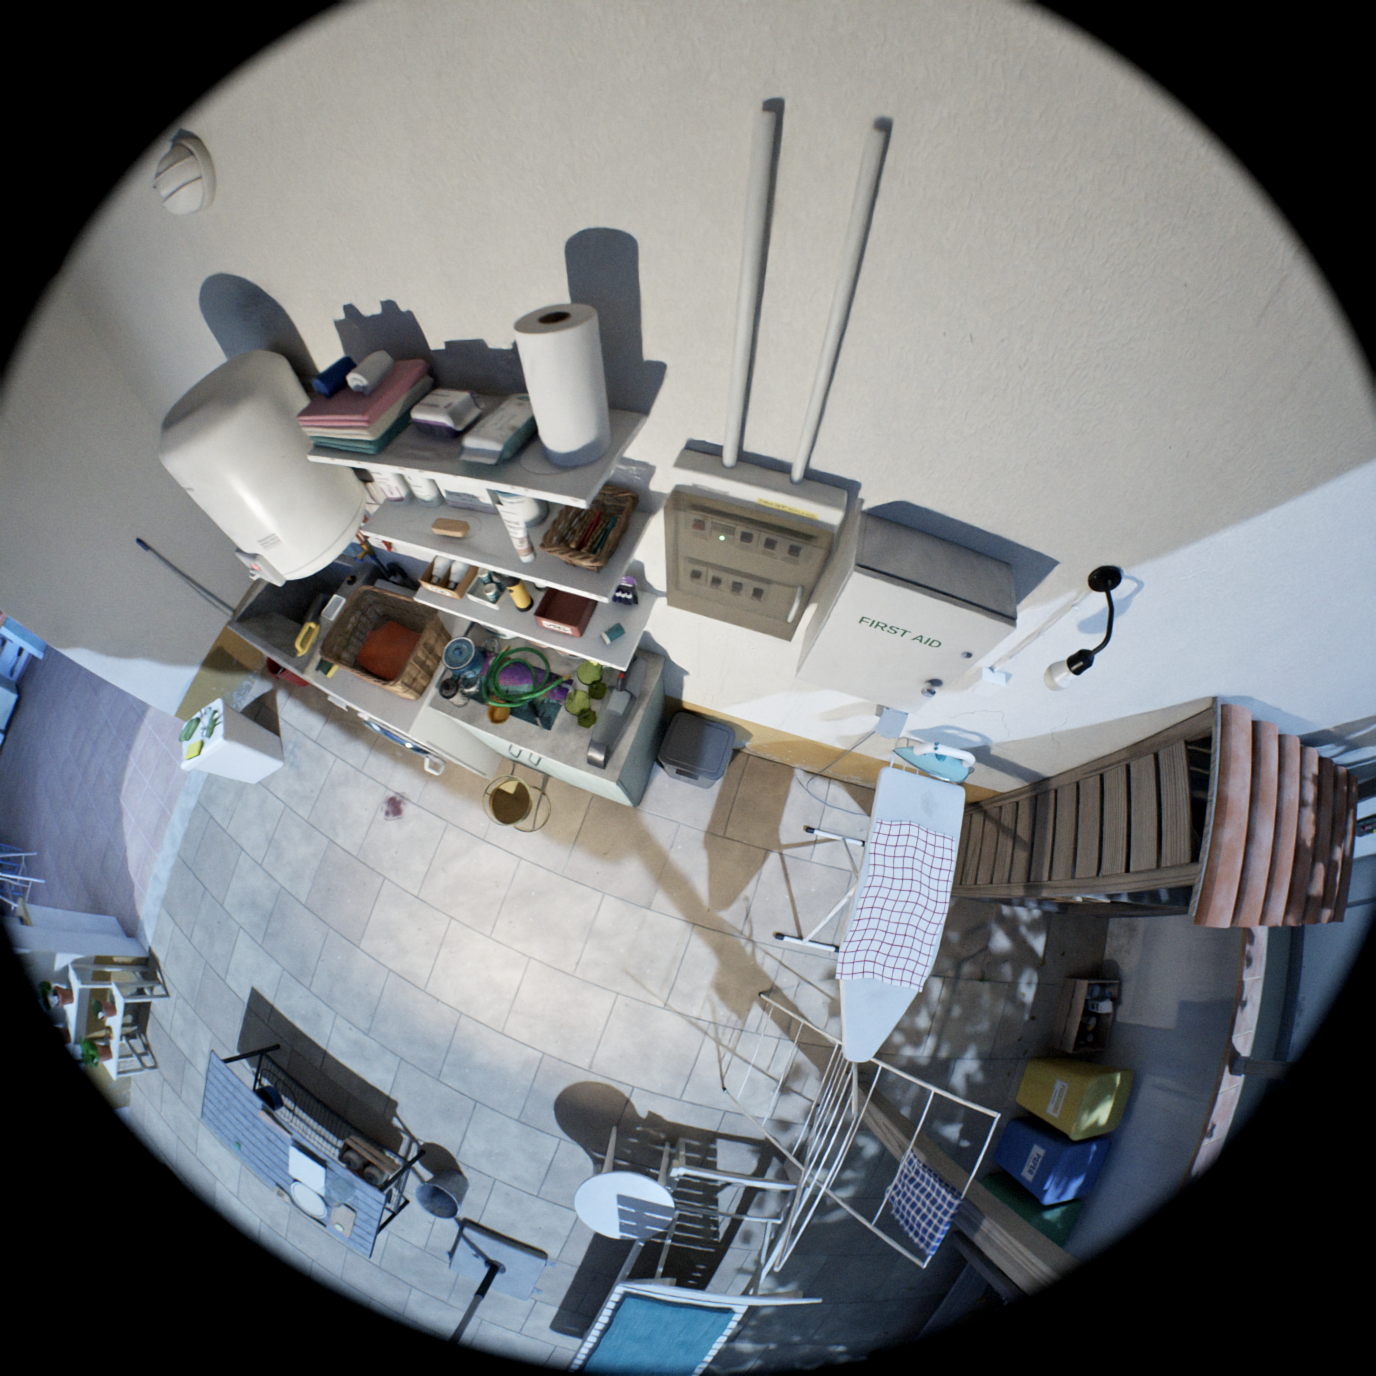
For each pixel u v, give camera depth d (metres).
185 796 1.921
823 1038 1.601
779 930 1.869
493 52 0.217
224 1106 0.742
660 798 2.170
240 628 1.578
